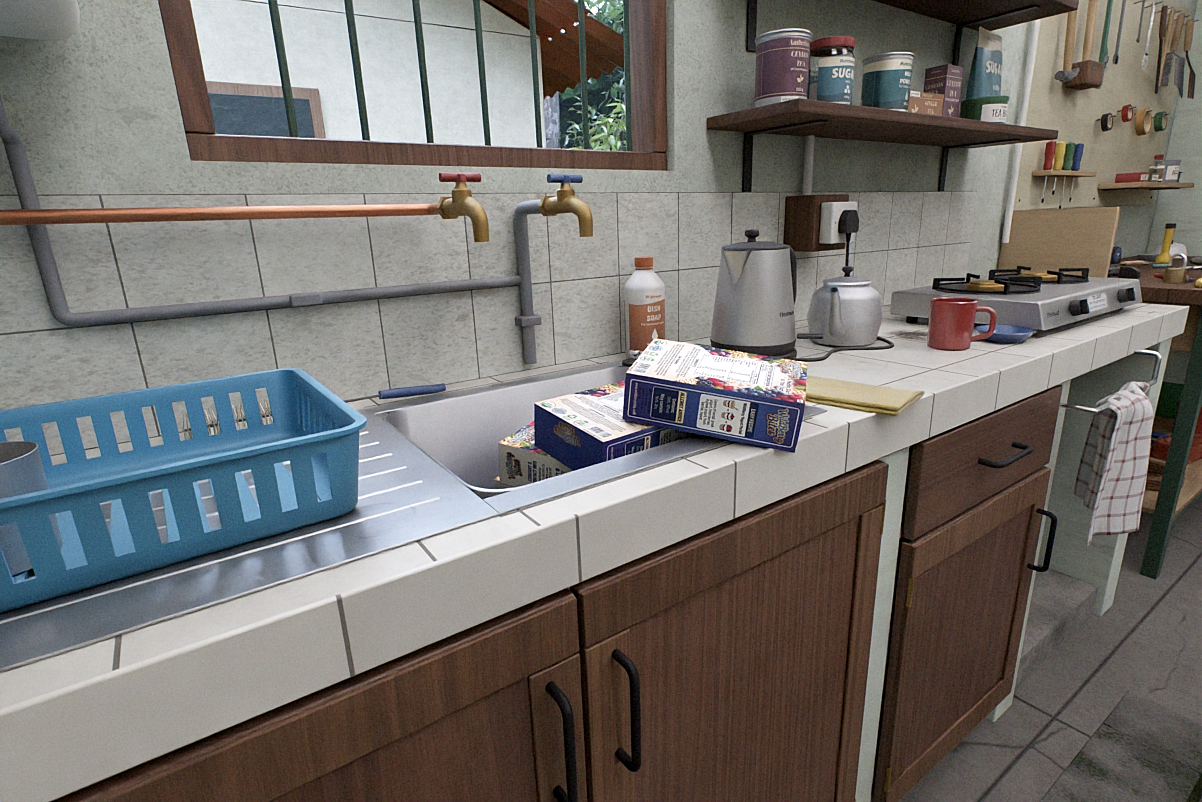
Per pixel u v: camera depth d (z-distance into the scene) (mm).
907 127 1300
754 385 697
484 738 539
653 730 670
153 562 472
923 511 931
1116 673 1519
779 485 709
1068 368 1149
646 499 592
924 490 919
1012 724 1380
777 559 738
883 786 1063
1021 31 1842
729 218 1307
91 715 366
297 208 801
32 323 713
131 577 469
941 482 945
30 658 382
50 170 702
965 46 1691
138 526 458
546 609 544
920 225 1731
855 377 977
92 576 450
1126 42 2236
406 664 481
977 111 1519
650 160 1196
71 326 733
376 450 720
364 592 448
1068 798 1201
